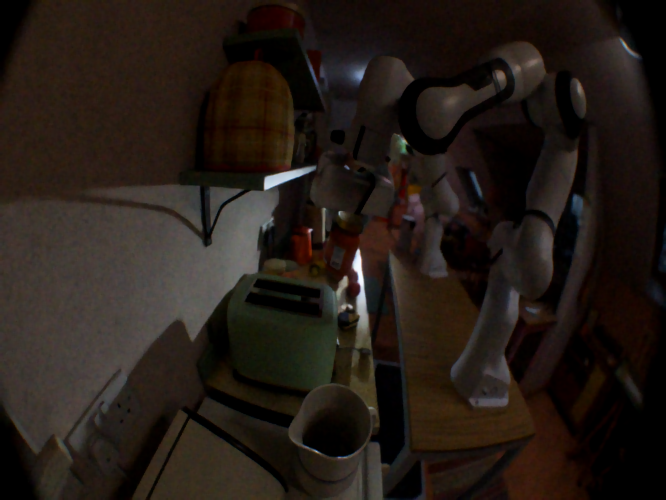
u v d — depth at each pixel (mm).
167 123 268
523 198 2539
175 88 264
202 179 324
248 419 392
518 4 333
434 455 311
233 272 620
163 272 309
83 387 107
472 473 742
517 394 358
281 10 353
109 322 177
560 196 222
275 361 425
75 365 101
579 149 847
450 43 953
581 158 928
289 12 364
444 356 544
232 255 604
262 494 202
